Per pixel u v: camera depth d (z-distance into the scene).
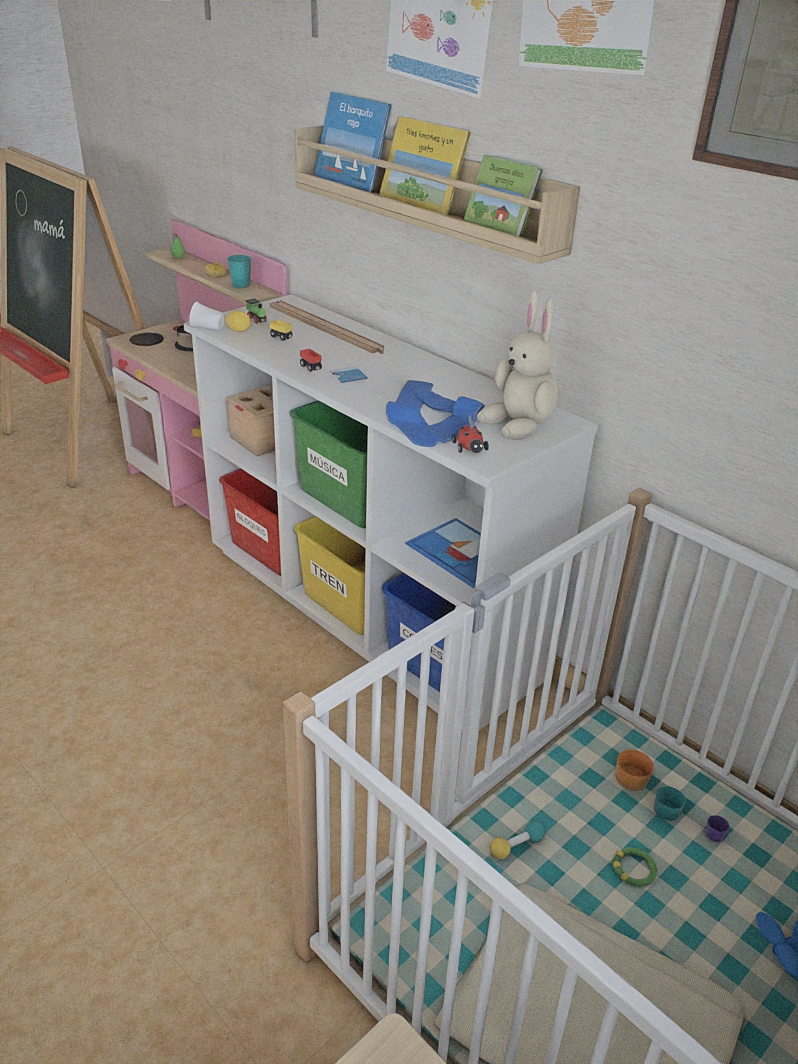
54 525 3.000
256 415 2.504
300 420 2.269
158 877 1.916
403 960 1.693
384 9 2.051
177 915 1.846
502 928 1.735
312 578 2.544
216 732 2.261
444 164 2.045
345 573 2.393
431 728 2.296
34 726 2.259
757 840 1.946
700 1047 1.015
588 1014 1.602
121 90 2.951
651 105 1.683
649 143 1.713
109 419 3.642
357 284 2.463
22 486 3.196
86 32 2.973
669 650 2.140
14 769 2.144
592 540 1.882
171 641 2.539
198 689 2.385
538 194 1.917
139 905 1.862
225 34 2.477
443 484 2.334
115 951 1.778
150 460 3.100
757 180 1.595
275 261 2.656
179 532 2.990
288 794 1.526
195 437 2.955
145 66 2.804
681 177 1.692
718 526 1.914
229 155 2.663
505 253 1.917
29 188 3.003
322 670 2.461
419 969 1.436
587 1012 1.605
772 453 1.764
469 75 1.949
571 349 2.021
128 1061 1.611
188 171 2.846
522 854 1.895
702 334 1.778
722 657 2.035
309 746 1.451
